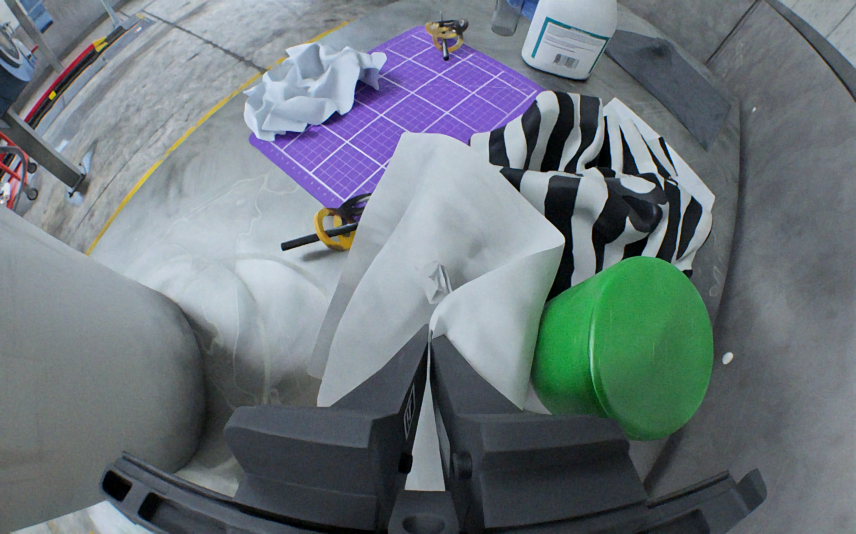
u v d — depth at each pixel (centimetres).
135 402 12.9
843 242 12.6
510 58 36.6
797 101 24.1
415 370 8.8
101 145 127.6
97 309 11.6
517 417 5.8
